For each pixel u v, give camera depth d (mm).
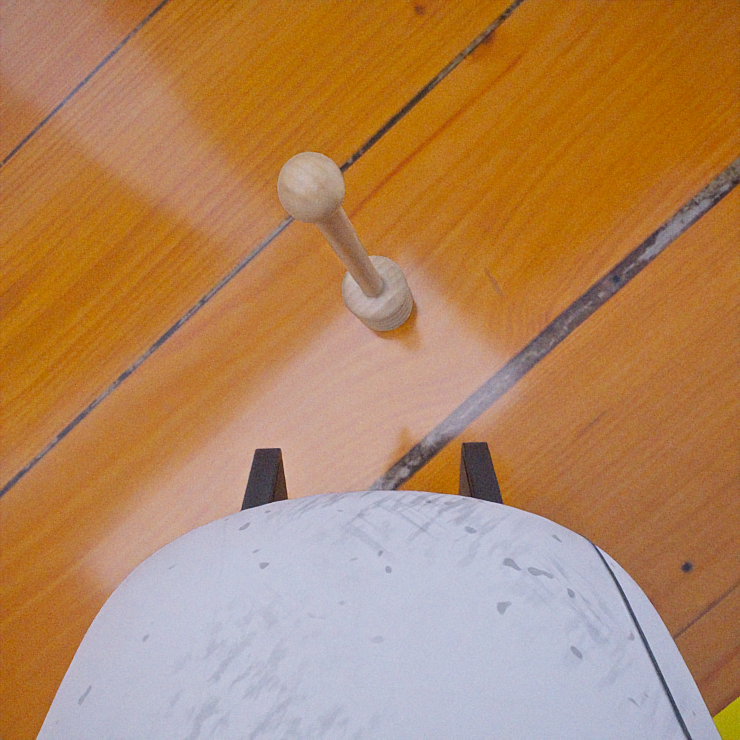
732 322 200
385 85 220
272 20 227
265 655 53
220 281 224
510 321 210
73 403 230
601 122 209
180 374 225
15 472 231
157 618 61
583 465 204
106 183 232
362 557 61
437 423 211
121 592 71
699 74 205
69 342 231
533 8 214
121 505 225
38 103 238
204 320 224
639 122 207
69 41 238
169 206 229
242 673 52
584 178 209
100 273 231
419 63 218
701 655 196
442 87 217
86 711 56
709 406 200
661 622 71
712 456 199
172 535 222
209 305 224
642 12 209
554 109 211
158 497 223
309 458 217
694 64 206
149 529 223
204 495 221
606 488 203
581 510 203
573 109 210
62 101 237
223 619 58
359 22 222
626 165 207
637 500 201
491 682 51
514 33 214
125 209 231
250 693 51
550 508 205
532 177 211
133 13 235
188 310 225
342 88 222
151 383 226
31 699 226
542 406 207
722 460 198
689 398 201
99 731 53
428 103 217
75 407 230
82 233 233
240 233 224
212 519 220
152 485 224
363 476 214
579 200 208
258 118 226
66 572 227
